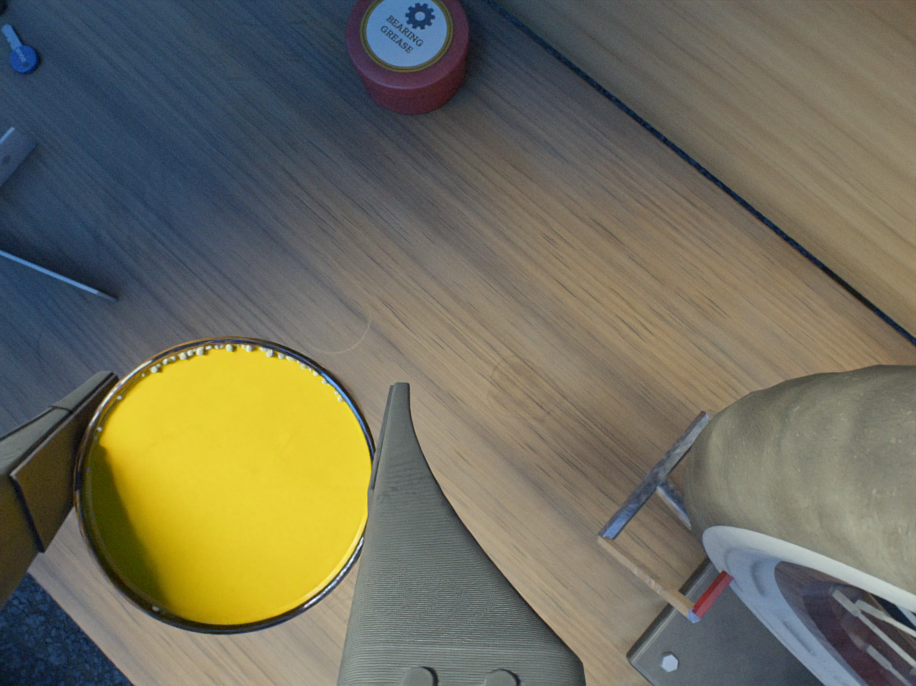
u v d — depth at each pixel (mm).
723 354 521
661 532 501
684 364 521
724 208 540
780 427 166
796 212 503
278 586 151
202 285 541
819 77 388
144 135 563
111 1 585
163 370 150
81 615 501
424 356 527
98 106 569
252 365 152
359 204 549
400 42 516
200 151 560
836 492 140
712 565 479
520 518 505
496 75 564
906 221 427
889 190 417
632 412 516
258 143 559
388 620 96
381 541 111
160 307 539
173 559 149
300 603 151
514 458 513
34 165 561
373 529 114
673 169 547
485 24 572
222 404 151
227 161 558
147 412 149
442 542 111
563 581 497
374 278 538
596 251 537
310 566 152
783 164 471
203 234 548
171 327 536
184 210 552
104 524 147
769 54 401
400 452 135
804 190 476
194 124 564
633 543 500
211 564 150
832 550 147
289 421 152
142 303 540
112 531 147
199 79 570
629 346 524
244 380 151
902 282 477
